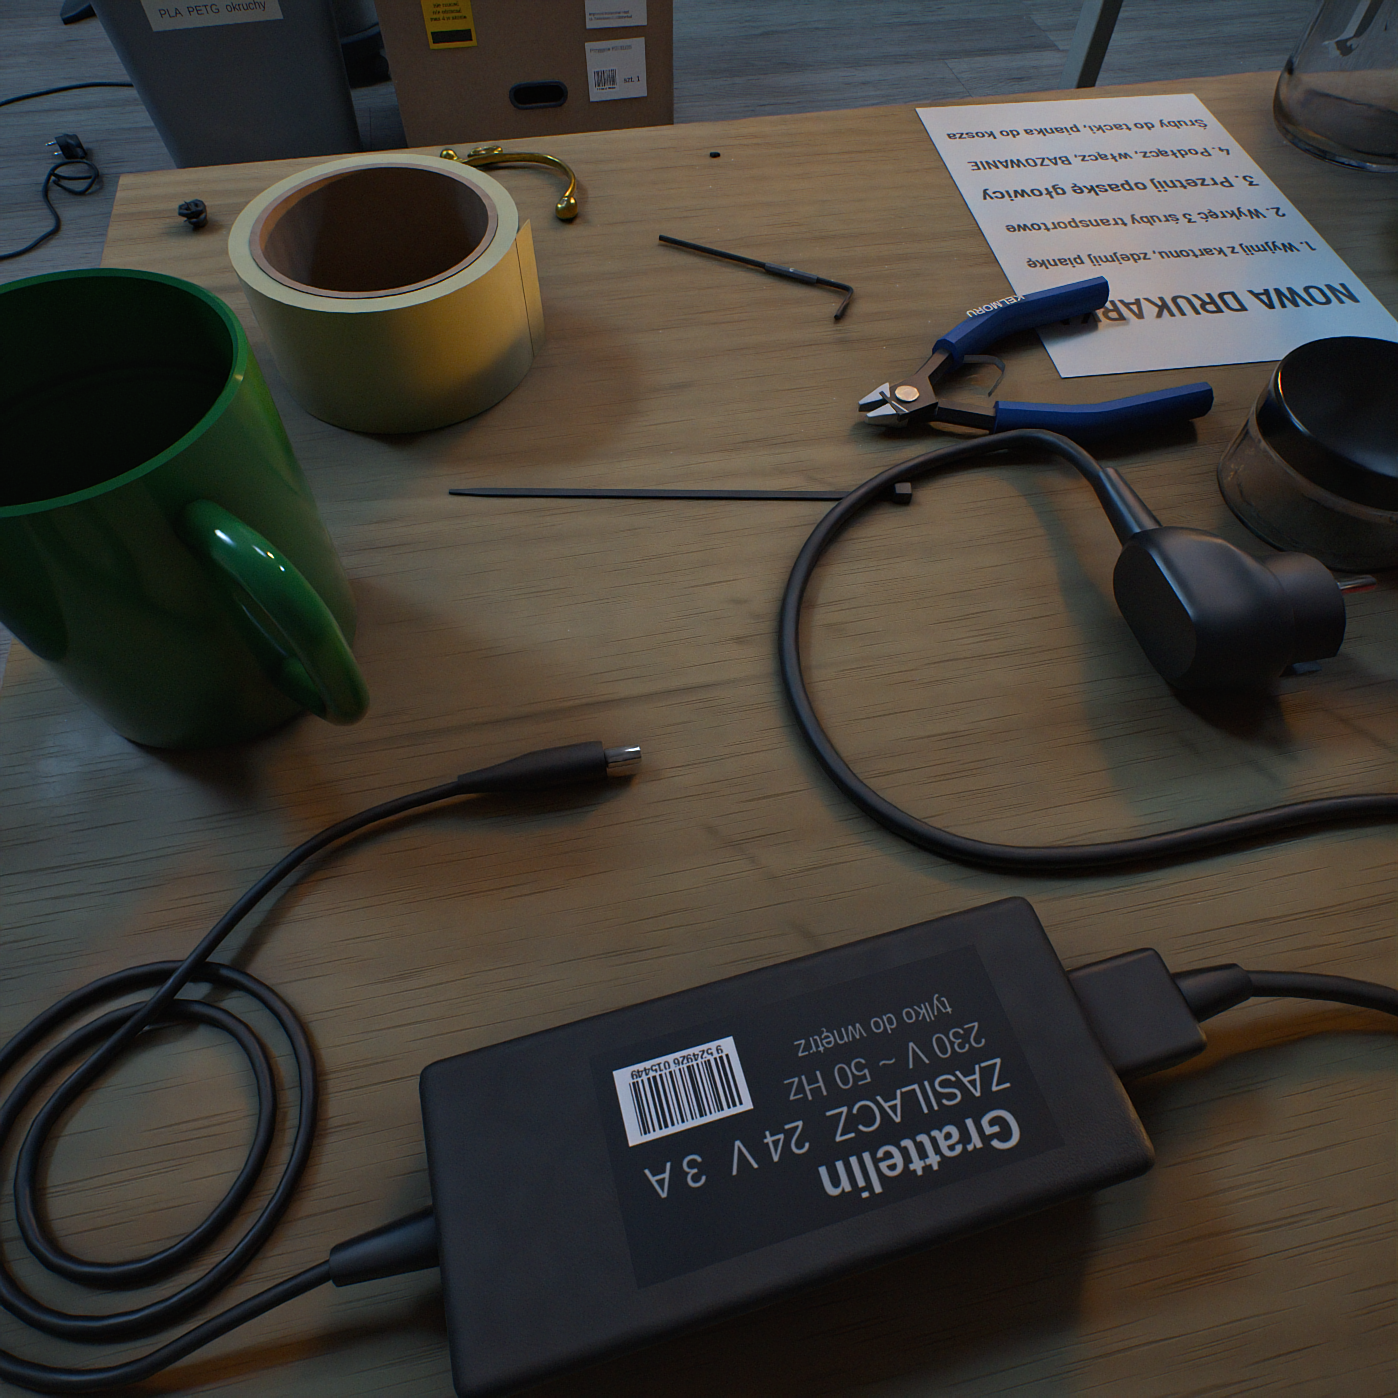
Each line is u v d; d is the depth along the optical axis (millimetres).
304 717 267
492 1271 165
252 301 306
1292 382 294
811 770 260
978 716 270
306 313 293
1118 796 257
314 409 332
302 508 236
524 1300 163
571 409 341
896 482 316
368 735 264
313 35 1559
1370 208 425
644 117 1665
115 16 1465
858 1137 178
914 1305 191
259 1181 202
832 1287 193
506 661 278
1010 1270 195
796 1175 174
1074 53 1008
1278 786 259
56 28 2161
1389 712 274
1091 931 236
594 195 420
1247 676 255
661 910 237
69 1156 204
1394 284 392
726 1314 164
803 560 294
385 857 243
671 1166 175
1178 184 432
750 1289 165
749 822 251
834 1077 184
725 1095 182
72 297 225
